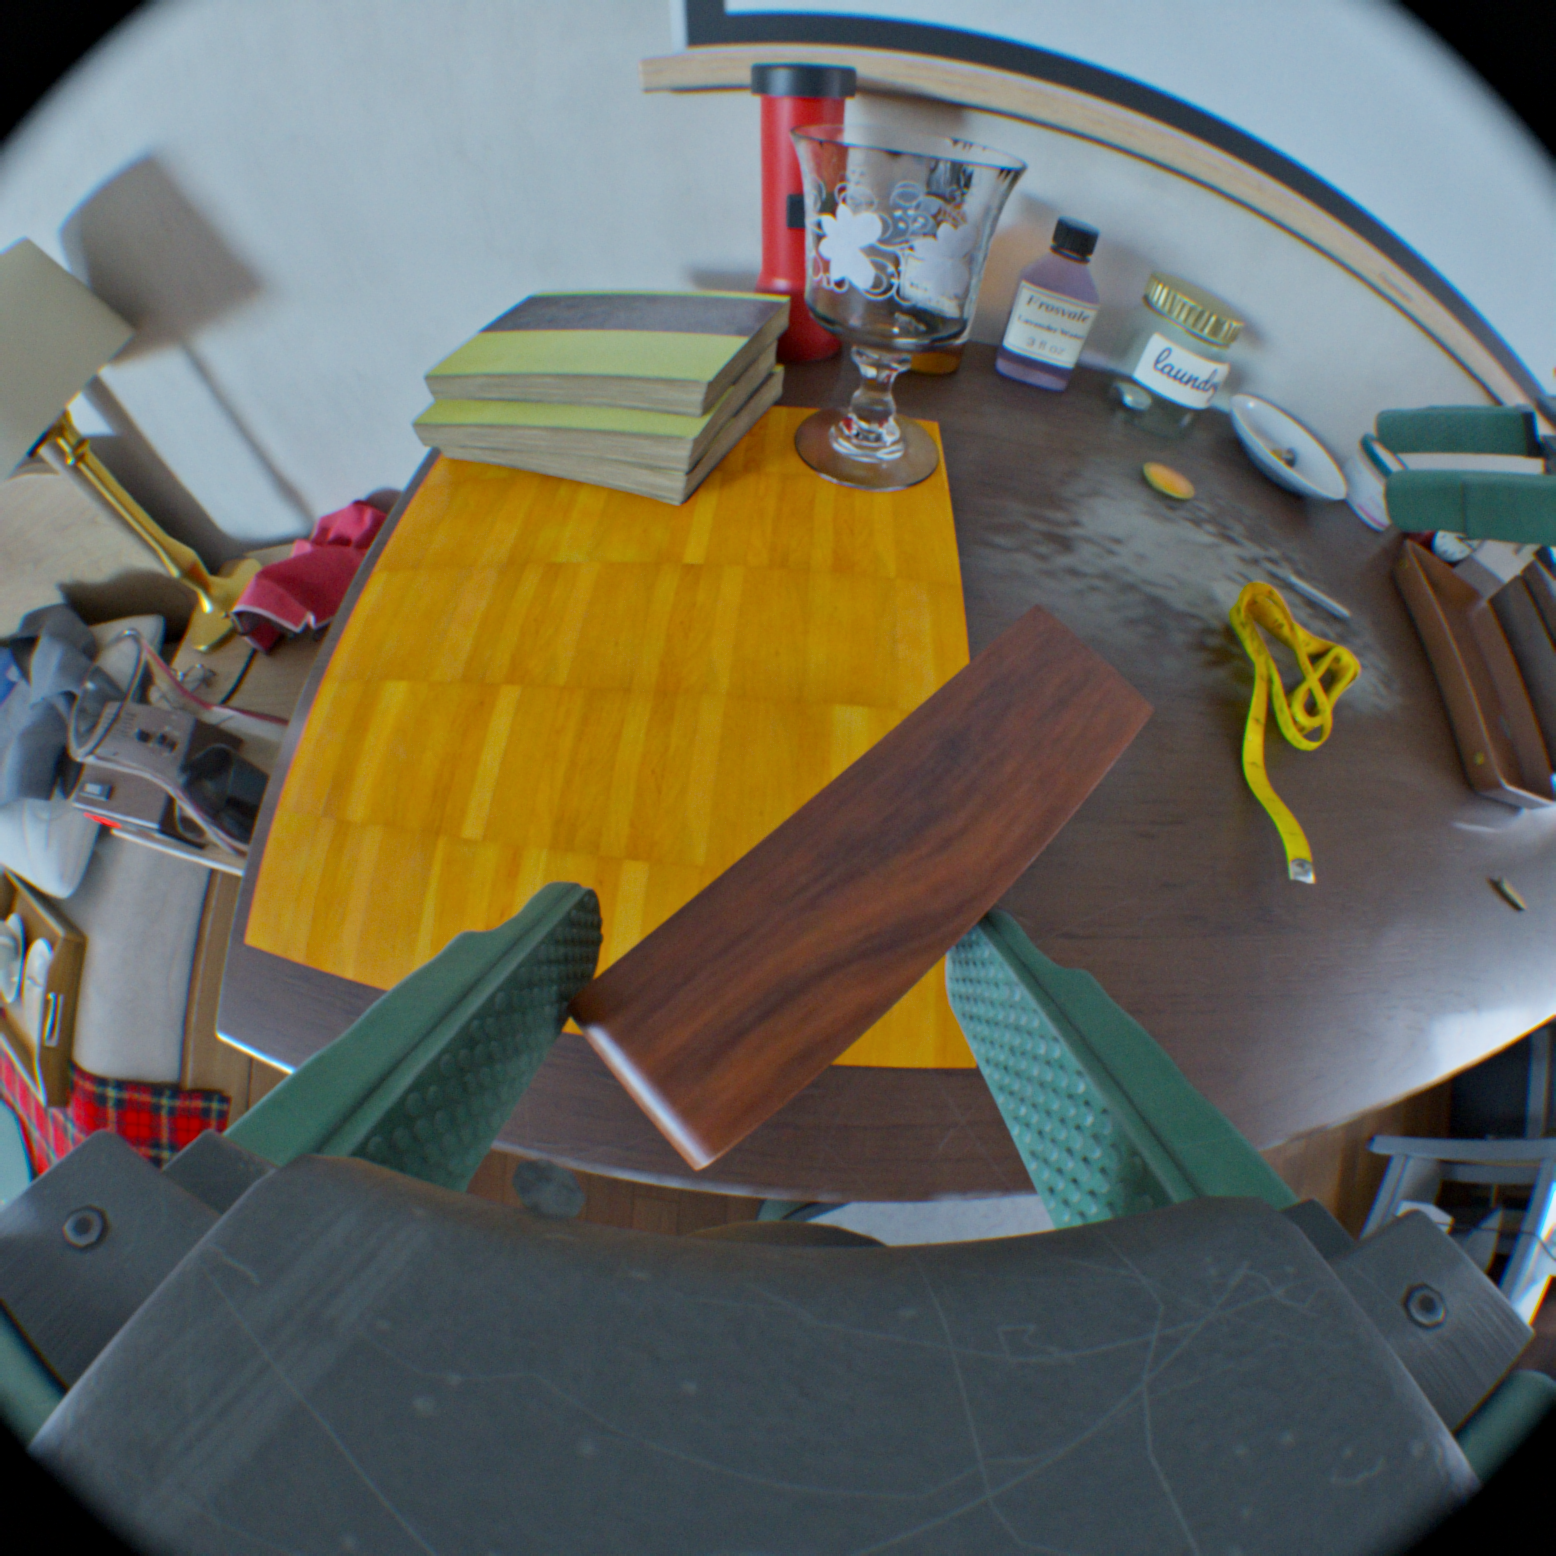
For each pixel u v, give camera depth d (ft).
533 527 0.774
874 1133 0.499
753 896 0.347
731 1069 0.310
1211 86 0.306
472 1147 0.210
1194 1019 0.526
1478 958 0.504
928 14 0.364
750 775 0.628
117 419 0.964
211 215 0.512
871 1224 2.008
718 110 0.622
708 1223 2.684
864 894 0.348
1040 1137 0.228
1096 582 0.748
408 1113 0.167
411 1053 0.189
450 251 0.871
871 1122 0.503
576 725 0.651
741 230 0.892
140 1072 1.401
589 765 0.632
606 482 0.783
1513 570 0.934
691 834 0.604
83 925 1.359
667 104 0.604
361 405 1.266
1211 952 0.553
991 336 1.070
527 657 0.687
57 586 1.460
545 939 0.315
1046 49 0.375
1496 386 0.444
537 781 0.625
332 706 0.667
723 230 0.893
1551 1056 1.395
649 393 0.665
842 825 0.364
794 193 0.640
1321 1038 0.500
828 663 0.680
